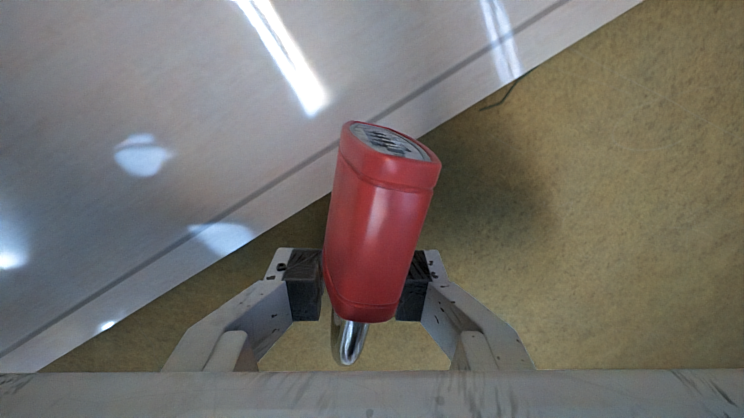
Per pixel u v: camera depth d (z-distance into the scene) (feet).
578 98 0.356
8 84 0.253
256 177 0.325
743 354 0.740
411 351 0.523
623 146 0.398
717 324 0.653
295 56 0.279
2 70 0.249
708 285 0.579
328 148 0.323
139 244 0.338
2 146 0.273
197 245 0.350
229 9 0.255
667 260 0.523
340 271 0.206
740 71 0.376
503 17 0.292
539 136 0.371
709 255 0.536
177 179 0.312
